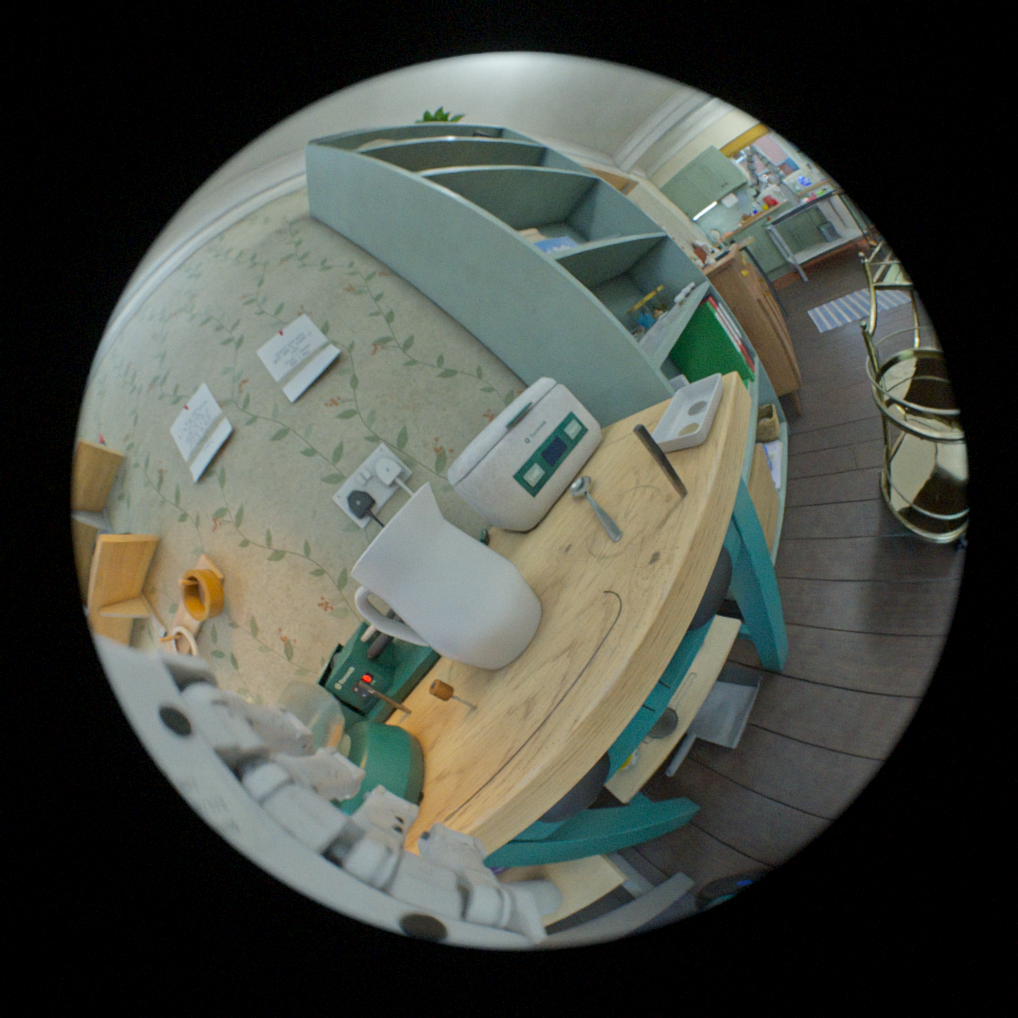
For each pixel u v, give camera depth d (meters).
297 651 0.370
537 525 0.336
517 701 0.138
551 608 0.191
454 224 0.307
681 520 0.151
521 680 0.152
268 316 0.364
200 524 0.298
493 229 0.292
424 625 0.154
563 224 0.734
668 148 1.166
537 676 0.145
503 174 0.336
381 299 0.485
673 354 0.807
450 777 0.110
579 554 0.218
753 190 1.030
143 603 0.168
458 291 0.454
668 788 0.363
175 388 0.250
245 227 0.257
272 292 0.360
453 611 0.152
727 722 0.405
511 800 0.081
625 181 0.956
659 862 0.175
